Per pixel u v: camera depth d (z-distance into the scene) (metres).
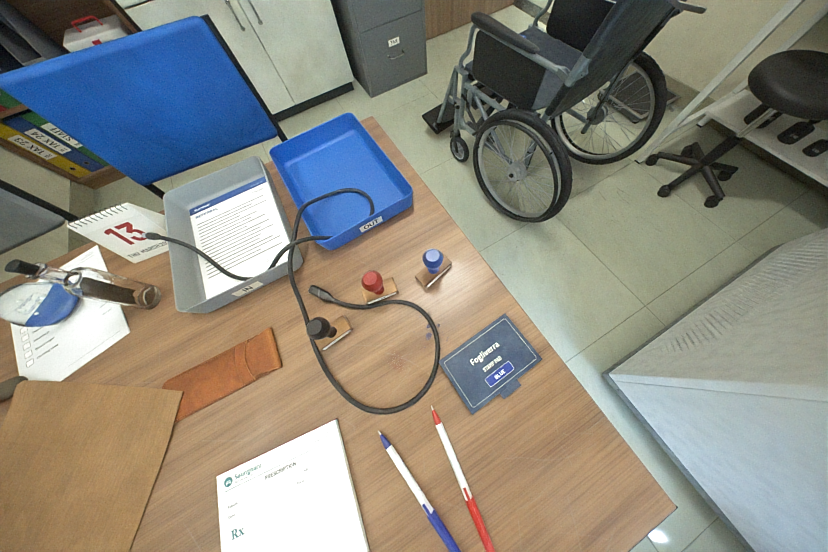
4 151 1.217
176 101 0.590
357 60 1.562
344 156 0.476
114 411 0.324
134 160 0.640
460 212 1.295
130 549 0.269
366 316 0.352
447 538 0.248
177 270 0.365
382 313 0.352
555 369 0.310
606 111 1.137
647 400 0.730
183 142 0.654
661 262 1.118
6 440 0.318
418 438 0.291
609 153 1.253
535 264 1.155
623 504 0.256
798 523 0.511
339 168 0.464
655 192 1.264
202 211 0.441
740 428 0.518
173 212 0.417
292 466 0.282
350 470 0.283
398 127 1.578
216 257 0.401
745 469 0.556
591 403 0.293
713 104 1.220
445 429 0.293
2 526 0.283
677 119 1.112
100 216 0.351
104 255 0.424
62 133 1.290
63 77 0.497
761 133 1.112
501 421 0.292
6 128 1.187
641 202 1.247
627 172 1.324
